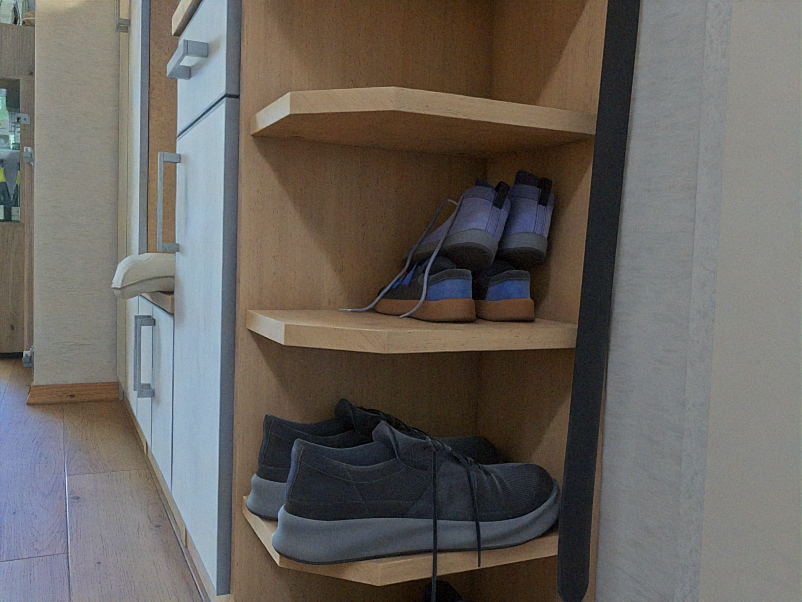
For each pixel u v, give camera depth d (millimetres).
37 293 2323
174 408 1240
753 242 620
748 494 623
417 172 961
